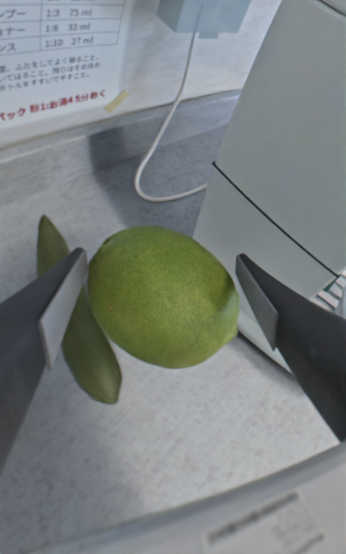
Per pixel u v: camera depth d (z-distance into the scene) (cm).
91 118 22.7
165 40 26.1
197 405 13.9
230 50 36.7
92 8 16.7
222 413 14.3
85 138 21.2
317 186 13.5
